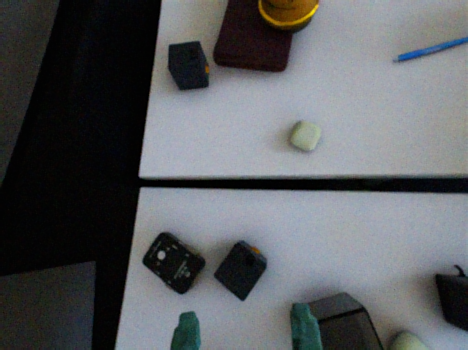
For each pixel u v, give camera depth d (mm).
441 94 419
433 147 395
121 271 1132
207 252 418
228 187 709
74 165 1326
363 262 384
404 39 457
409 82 432
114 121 470
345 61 460
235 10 484
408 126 410
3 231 1266
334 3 501
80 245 1193
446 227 384
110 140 446
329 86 450
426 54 443
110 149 440
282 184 692
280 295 385
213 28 524
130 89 529
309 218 413
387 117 419
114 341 1053
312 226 408
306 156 418
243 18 475
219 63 483
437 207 393
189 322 211
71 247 1196
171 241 406
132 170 473
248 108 458
